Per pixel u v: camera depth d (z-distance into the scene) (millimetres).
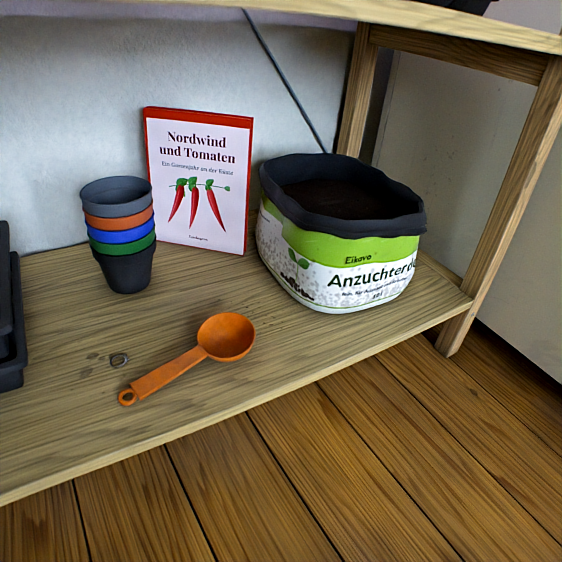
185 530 428
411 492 491
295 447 535
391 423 579
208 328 487
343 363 493
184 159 573
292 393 611
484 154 614
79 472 347
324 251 502
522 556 429
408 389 636
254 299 568
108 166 613
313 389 621
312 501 473
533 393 645
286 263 566
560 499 490
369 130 863
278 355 486
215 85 632
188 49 576
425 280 648
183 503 454
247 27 602
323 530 446
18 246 600
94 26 493
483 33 308
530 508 478
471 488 499
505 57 478
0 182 535
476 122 610
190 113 531
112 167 618
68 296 531
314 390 620
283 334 516
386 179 624
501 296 651
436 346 713
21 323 413
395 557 423
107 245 479
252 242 691
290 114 738
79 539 404
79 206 622
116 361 450
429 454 539
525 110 536
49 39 474
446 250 732
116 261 495
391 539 440
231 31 593
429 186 728
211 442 528
